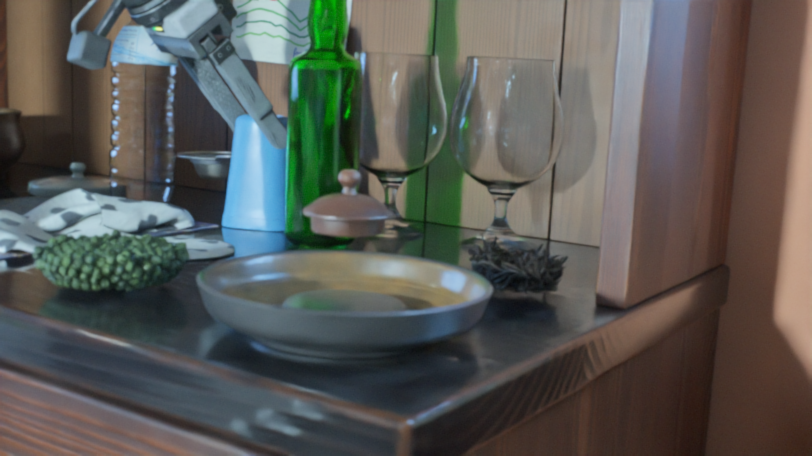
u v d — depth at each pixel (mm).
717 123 751
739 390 843
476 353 524
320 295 568
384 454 428
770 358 825
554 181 889
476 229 940
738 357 840
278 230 876
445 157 950
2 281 637
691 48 677
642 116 618
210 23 796
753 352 832
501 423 494
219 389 480
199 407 489
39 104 1285
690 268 743
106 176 1216
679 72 663
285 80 1050
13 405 581
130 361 515
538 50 882
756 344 830
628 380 661
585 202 874
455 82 934
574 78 866
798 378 814
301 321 475
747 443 844
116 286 602
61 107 1261
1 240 716
